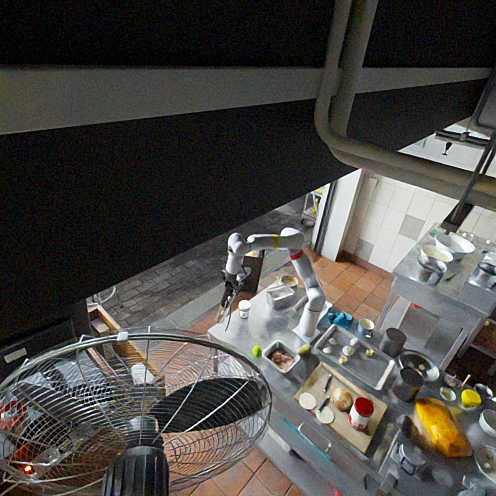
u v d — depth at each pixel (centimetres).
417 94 109.8
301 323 194.1
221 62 43.4
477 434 154.3
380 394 167.7
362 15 57.2
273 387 166.5
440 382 177.1
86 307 121.7
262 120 54.8
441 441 145.6
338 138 60.5
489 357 301.7
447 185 57.1
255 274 332.3
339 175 88.7
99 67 30.3
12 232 32.7
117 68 31.4
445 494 131.3
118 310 310.6
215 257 397.8
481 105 182.1
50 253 36.6
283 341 191.5
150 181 42.8
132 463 80.6
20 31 26.8
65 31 29.1
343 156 68.2
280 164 64.5
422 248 265.1
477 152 290.2
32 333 110.8
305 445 179.1
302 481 191.1
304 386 165.1
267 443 207.3
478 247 293.5
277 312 211.4
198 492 193.6
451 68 118.3
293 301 221.7
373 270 400.0
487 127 183.8
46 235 35.4
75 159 34.4
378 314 337.7
